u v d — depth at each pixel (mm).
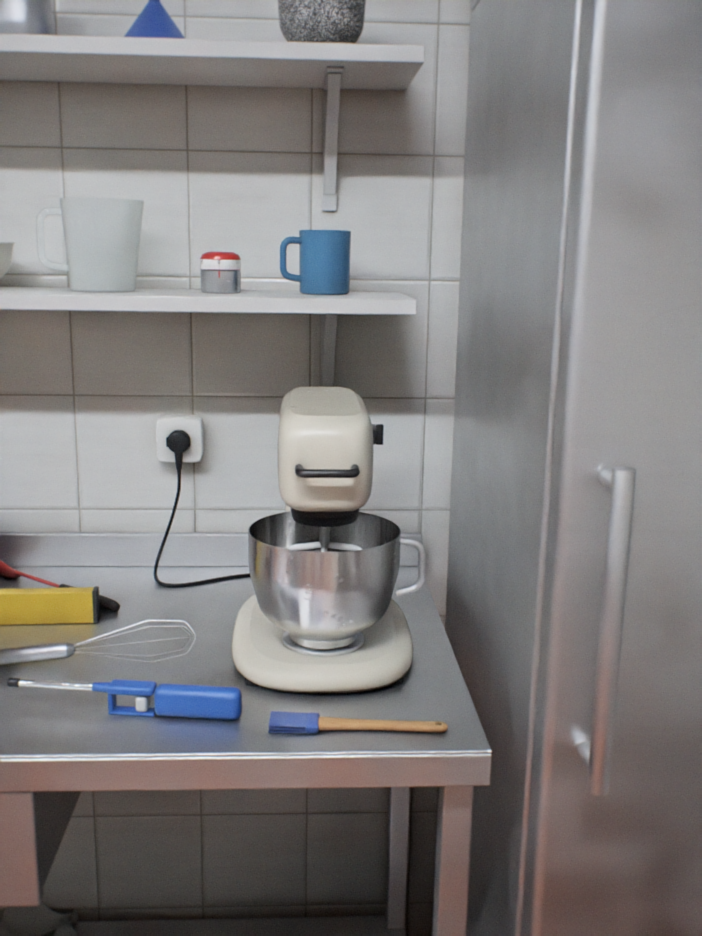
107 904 1857
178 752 1071
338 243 1447
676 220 913
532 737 1101
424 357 1648
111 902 1857
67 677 1252
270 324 1622
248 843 1843
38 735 1103
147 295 1371
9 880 1099
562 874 1069
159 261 1590
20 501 1669
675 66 882
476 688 1417
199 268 1595
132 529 1691
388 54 1306
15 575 1592
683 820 1061
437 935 1176
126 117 1536
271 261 1599
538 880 1072
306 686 1199
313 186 1575
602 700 958
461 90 1553
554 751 1034
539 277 1059
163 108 1536
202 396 1644
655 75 882
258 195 1574
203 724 1135
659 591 998
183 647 1325
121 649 1342
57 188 1556
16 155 1541
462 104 1557
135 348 1620
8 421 1637
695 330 938
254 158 1560
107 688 1145
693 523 983
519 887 1147
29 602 1415
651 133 894
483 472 1371
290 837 1844
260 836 1841
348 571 1175
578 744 1034
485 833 1346
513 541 1180
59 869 1835
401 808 1761
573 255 929
